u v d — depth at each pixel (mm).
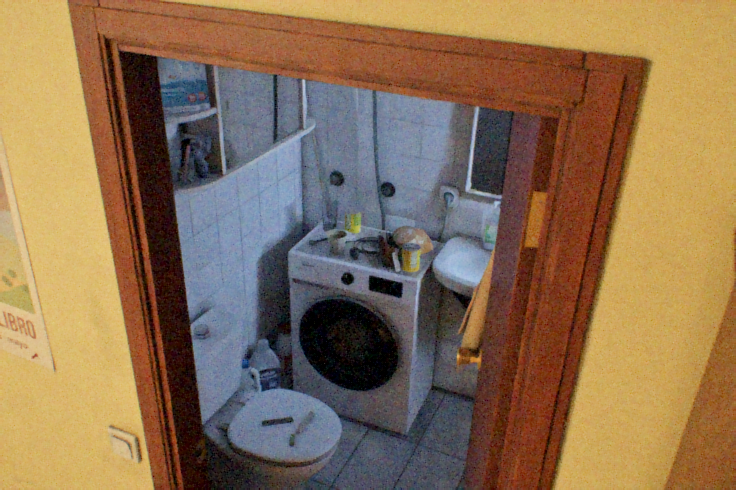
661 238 888
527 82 855
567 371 1024
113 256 1334
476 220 3011
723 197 835
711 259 874
